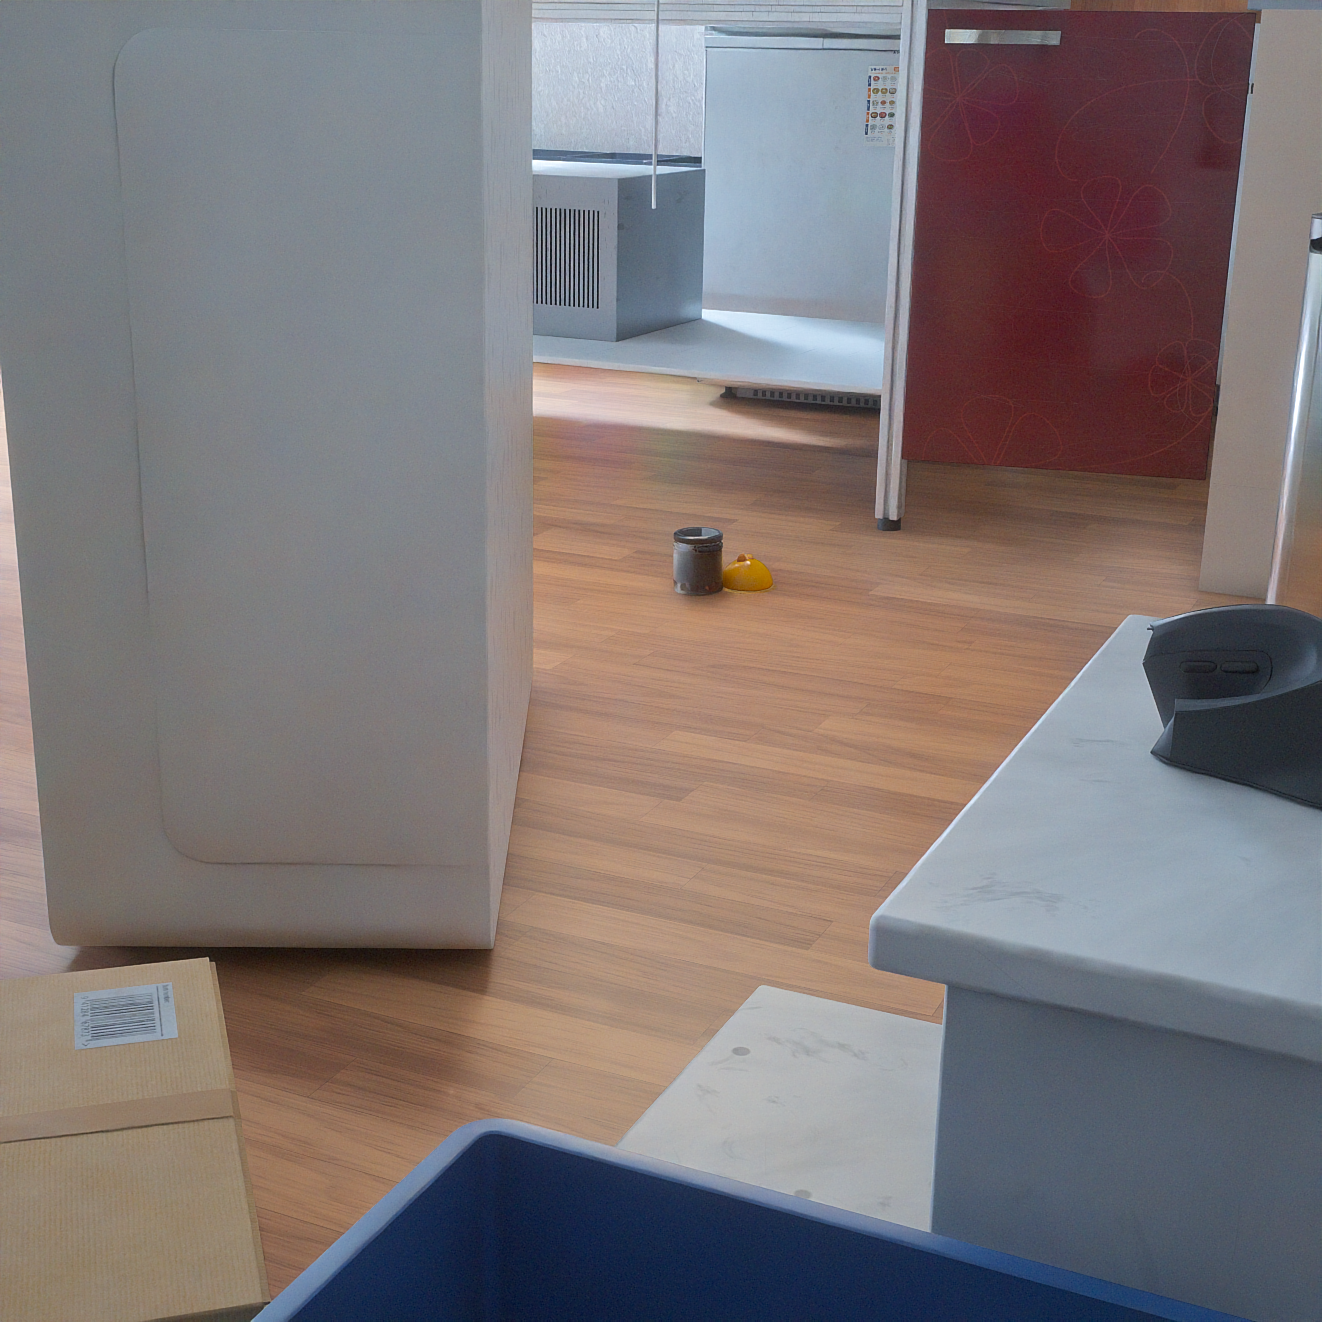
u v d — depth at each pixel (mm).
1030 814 709
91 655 1561
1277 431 2800
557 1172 667
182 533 1528
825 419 4198
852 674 2489
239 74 1422
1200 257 2775
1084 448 2896
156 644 1555
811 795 2083
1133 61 2721
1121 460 2887
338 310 1476
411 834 1610
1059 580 2952
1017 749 776
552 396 4408
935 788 2110
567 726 2279
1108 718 813
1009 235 2834
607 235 3595
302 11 1413
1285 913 632
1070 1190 650
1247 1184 622
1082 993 599
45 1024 945
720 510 3356
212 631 1553
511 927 1758
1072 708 825
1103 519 3344
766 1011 1087
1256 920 626
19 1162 825
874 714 2341
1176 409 2845
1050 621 2738
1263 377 2788
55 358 1487
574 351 3529
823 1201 910
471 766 1593
